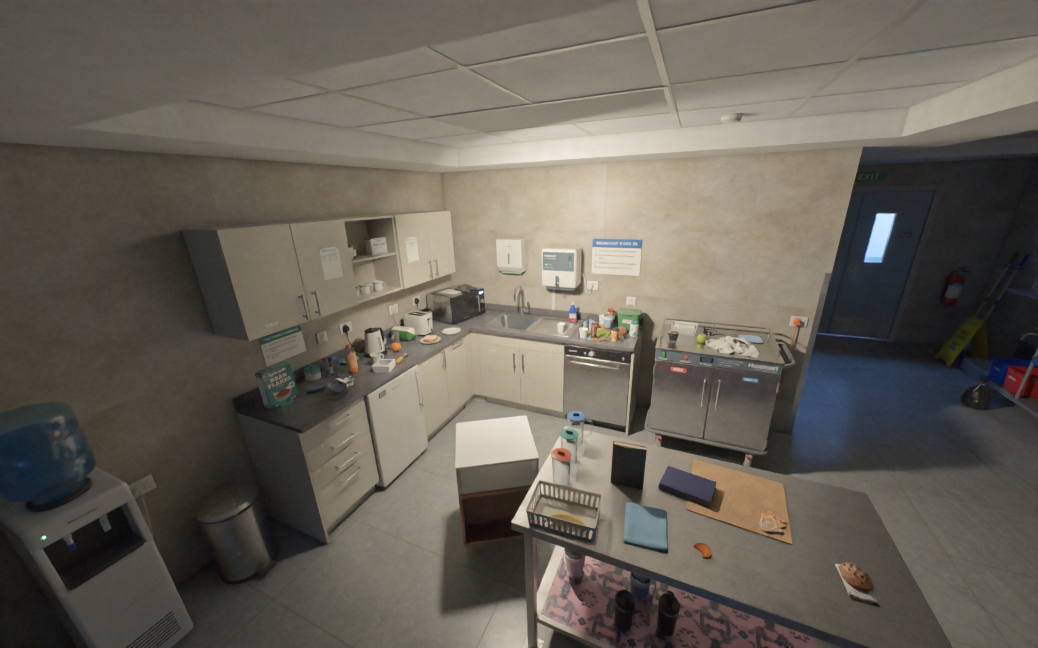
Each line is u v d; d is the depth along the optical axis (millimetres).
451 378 3623
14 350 1575
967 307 4977
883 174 4900
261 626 2000
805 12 928
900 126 2132
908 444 3253
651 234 3385
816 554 1389
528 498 1684
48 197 1613
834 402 3918
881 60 1303
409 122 2121
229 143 1691
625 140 2719
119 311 1856
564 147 2905
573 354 3420
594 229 3576
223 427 2348
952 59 1315
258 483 2592
